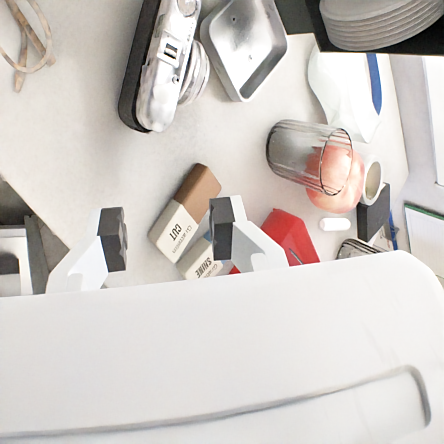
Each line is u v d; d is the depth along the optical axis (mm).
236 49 368
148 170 344
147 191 349
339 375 85
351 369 87
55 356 84
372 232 617
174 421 78
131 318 94
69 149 291
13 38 240
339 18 246
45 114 271
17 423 72
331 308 99
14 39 241
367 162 519
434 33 250
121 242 135
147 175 345
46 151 279
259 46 386
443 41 238
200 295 101
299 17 349
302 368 87
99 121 302
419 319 97
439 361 87
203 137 375
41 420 73
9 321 90
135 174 337
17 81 248
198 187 356
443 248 771
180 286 103
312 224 533
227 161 403
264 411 81
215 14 320
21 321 90
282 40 387
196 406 79
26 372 80
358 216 607
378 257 115
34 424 72
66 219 304
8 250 910
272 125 433
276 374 85
